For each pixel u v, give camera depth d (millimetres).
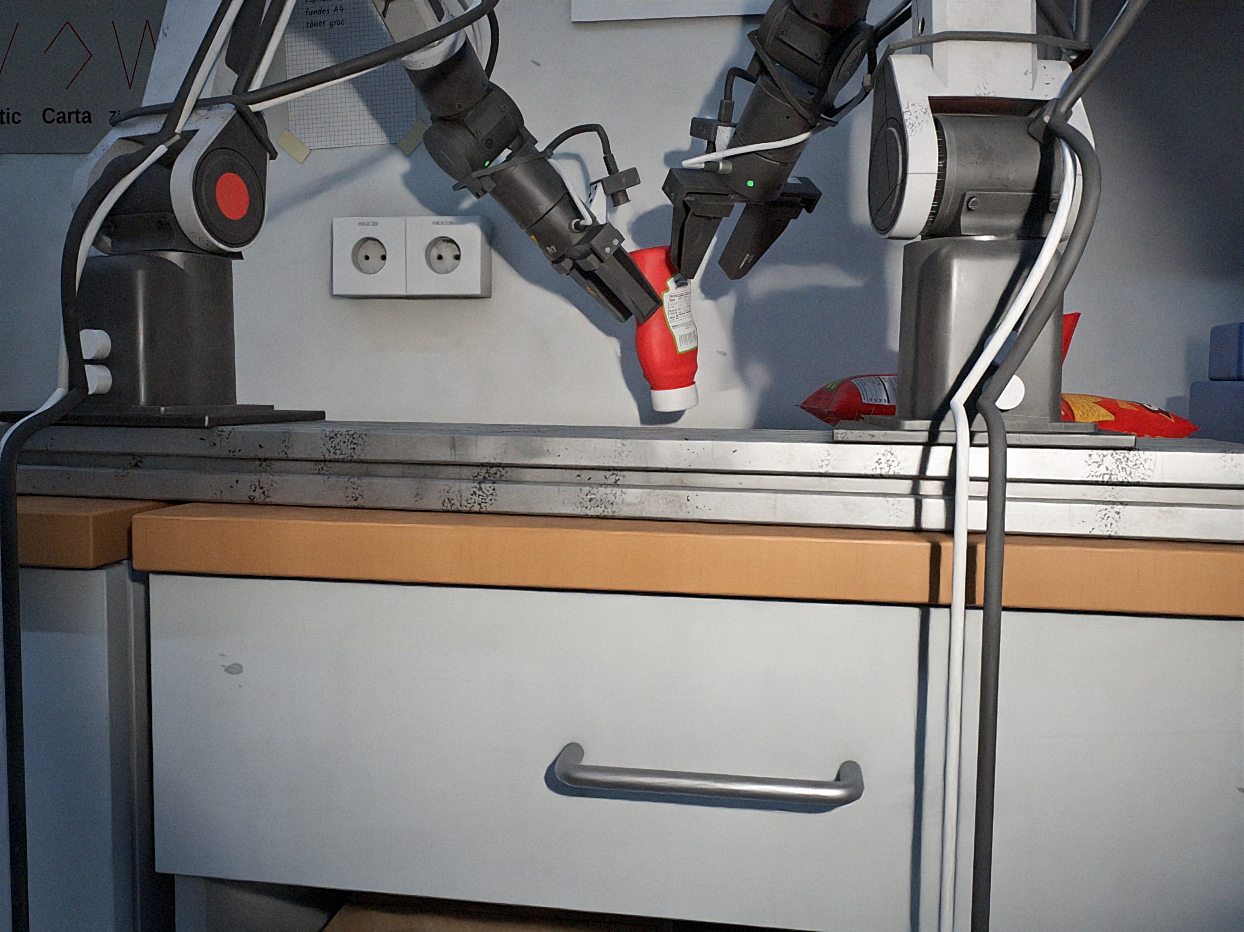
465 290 1141
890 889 493
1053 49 1070
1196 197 1063
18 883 513
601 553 490
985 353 457
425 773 524
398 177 1189
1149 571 454
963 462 431
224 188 609
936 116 518
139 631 571
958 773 484
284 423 633
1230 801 467
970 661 480
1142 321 1079
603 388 1170
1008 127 512
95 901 558
